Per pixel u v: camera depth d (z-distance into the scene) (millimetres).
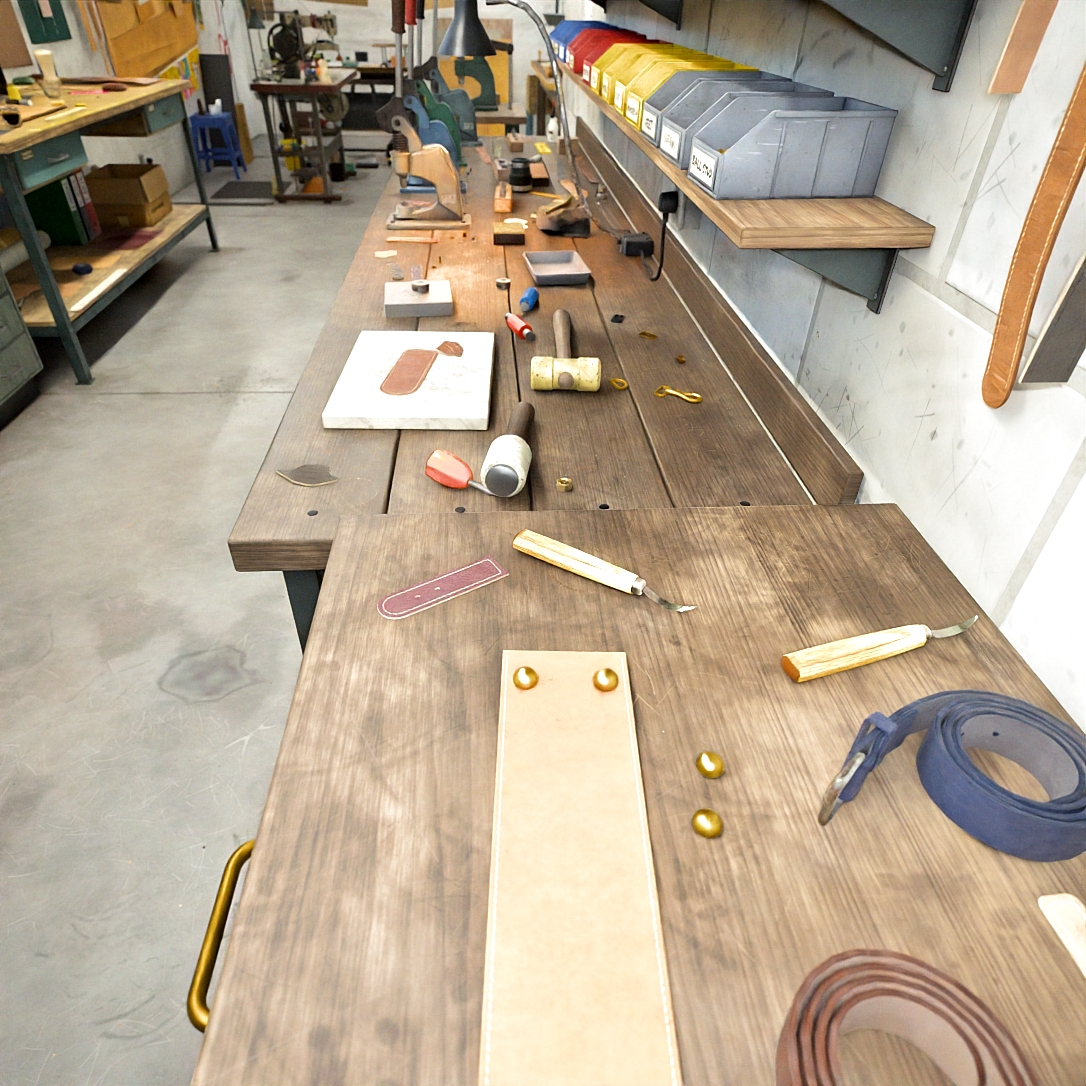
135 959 1255
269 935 381
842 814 441
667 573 620
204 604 1966
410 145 1701
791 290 959
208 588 2018
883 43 732
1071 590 512
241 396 2953
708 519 685
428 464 852
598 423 1002
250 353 3295
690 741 482
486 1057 334
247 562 796
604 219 1883
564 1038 340
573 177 1555
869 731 491
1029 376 455
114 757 1577
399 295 1327
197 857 1400
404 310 1302
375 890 400
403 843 422
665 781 457
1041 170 531
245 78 7554
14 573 2057
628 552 643
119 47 4880
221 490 2407
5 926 1297
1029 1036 350
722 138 778
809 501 856
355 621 568
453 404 997
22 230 2659
